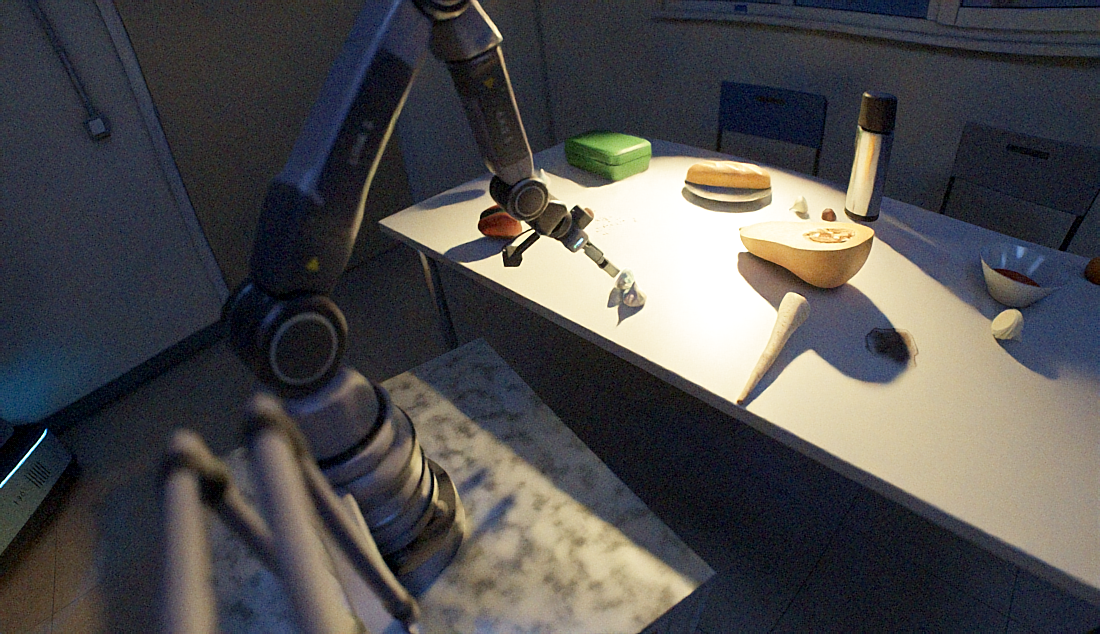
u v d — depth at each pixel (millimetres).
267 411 207
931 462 487
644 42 2335
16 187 1373
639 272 881
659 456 1427
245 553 613
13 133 1319
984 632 849
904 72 1545
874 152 858
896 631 894
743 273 844
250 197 2053
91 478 1501
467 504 667
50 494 1343
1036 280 675
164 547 143
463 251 1014
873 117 826
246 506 236
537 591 554
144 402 1844
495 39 495
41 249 1488
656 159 1320
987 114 1395
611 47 2491
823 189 1088
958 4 1306
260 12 1756
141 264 1795
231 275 2114
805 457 1340
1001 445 482
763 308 760
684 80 2291
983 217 1559
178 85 1652
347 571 396
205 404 1805
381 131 429
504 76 521
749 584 1070
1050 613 852
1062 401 512
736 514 1234
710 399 643
